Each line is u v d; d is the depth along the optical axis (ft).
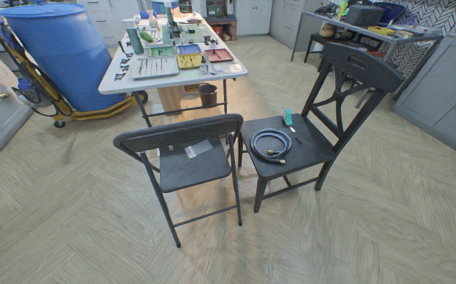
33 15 3.792
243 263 3.061
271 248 3.236
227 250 3.196
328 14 7.645
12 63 5.477
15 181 4.100
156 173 4.351
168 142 2.114
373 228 3.533
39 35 4.012
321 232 3.455
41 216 3.548
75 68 4.639
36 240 3.239
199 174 2.682
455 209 3.862
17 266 2.956
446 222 3.653
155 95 6.986
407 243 3.350
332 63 2.918
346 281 2.916
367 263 3.104
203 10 11.486
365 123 6.002
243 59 10.010
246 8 11.626
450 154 5.051
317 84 3.297
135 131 1.679
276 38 12.851
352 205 3.872
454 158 4.944
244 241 3.309
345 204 3.885
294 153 3.015
